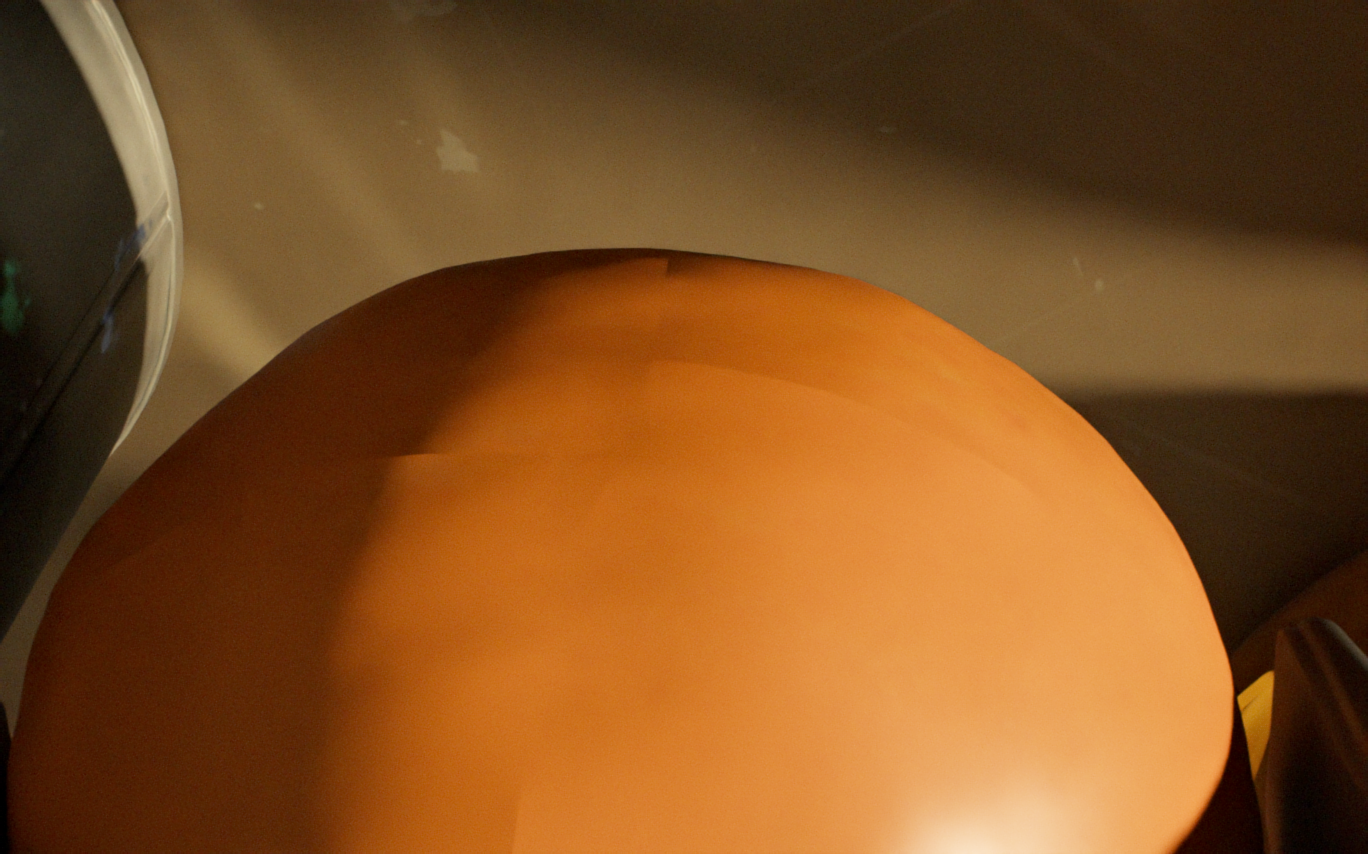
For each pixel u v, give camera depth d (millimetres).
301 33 192
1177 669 121
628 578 110
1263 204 180
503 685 108
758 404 115
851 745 108
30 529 193
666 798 107
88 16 192
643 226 196
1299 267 182
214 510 118
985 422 120
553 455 113
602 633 109
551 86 189
